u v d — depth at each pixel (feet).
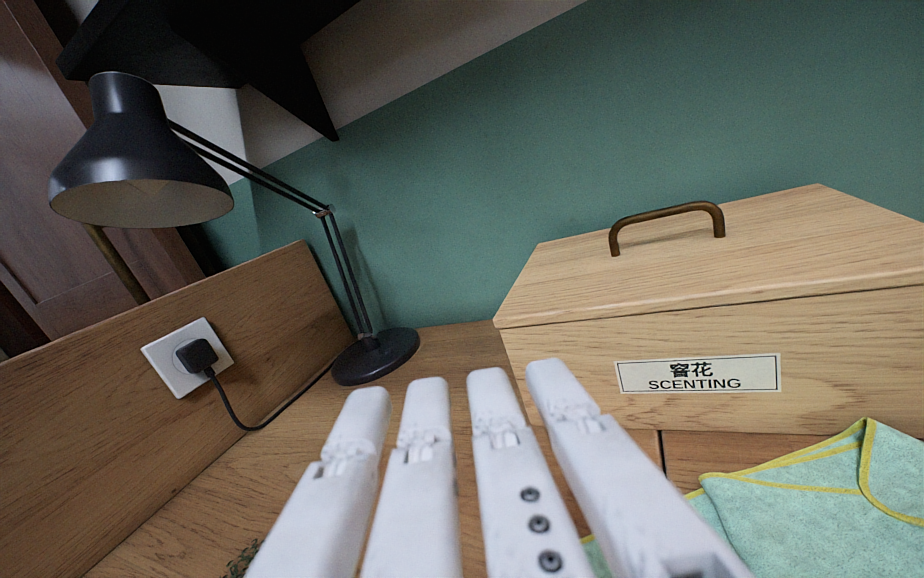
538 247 1.601
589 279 1.097
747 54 1.222
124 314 1.464
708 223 1.193
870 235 0.807
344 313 2.579
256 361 1.914
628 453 0.229
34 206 2.671
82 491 1.290
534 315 1.008
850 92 1.172
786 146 1.289
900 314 0.702
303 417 1.779
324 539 0.198
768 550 0.662
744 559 0.669
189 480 1.576
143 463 1.449
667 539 0.167
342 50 1.738
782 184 1.340
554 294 1.082
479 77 1.565
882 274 0.681
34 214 2.728
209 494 1.458
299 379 2.124
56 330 3.604
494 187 1.757
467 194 1.825
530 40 1.435
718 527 0.755
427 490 0.223
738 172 1.374
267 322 2.000
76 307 3.154
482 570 0.840
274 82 1.638
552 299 1.054
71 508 1.261
